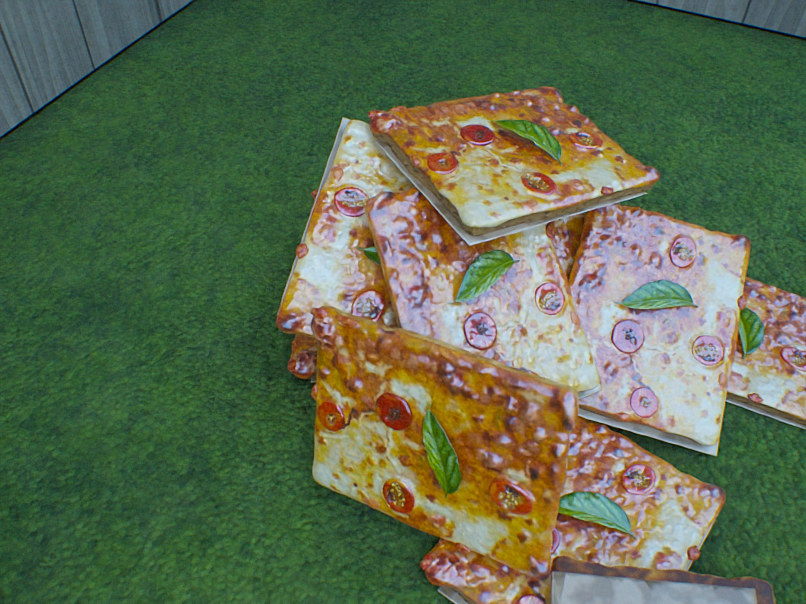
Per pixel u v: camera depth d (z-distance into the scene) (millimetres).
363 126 547
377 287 508
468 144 532
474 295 499
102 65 928
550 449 416
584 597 442
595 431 545
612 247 574
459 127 547
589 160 545
